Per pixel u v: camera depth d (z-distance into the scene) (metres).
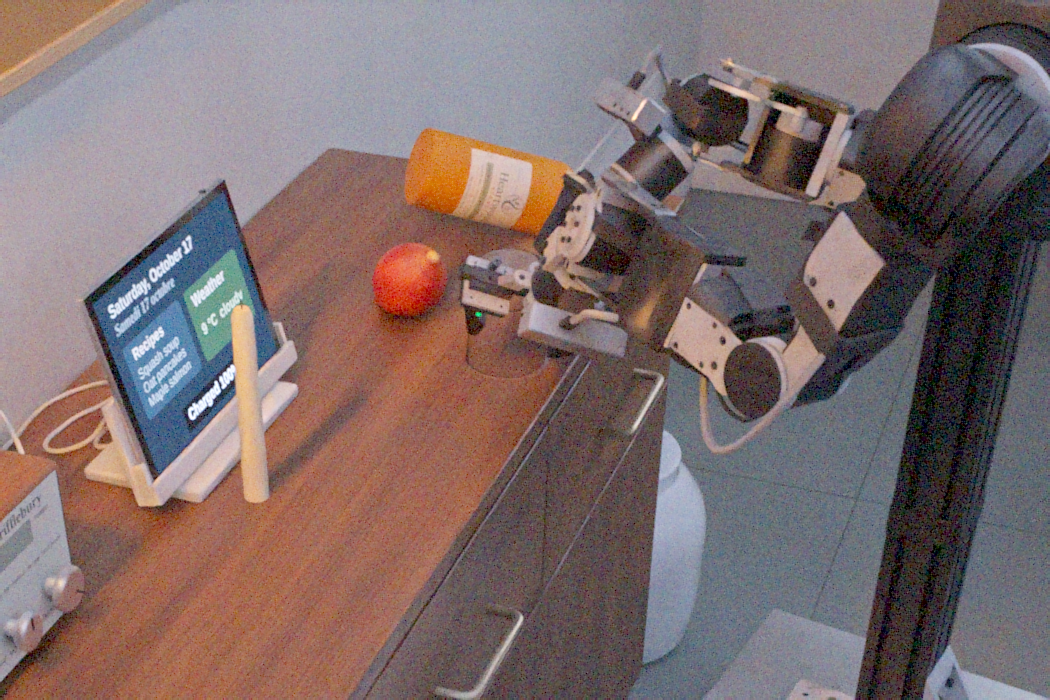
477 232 1.891
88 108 1.590
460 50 2.430
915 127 1.117
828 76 3.678
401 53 2.238
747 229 3.760
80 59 1.560
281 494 1.499
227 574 1.410
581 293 1.485
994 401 1.397
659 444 2.125
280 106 1.951
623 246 1.423
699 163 3.889
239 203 1.913
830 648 1.869
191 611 1.373
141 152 1.695
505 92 2.647
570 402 1.684
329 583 1.396
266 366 1.603
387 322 1.737
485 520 1.511
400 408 1.606
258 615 1.366
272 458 1.545
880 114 1.134
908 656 1.555
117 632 1.354
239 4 1.809
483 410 1.598
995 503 2.917
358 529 1.454
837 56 3.646
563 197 1.658
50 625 1.344
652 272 1.383
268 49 1.893
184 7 1.707
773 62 3.706
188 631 1.353
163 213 1.762
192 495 1.487
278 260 1.853
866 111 1.548
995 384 1.378
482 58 2.520
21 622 1.271
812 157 1.563
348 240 1.885
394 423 1.585
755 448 3.074
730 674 1.840
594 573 1.955
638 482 2.062
